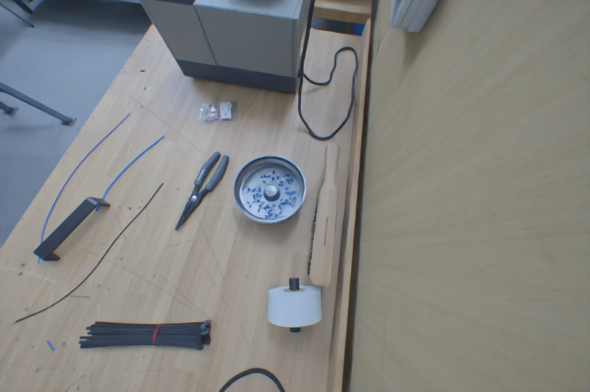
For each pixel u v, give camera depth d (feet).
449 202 0.561
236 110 1.674
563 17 0.366
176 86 1.748
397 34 1.252
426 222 0.644
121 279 1.211
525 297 0.346
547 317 0.313
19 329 1.111
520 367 0.335
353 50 1.936
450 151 0.594
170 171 1.466
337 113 1.691
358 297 1.098
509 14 0.480
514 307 0.359
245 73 1.589
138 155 1.505
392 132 1.049
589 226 0.286
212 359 1.087
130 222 1.322
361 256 1.167
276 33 1.249
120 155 1.501
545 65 0.381
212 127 1.609
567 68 0.346
